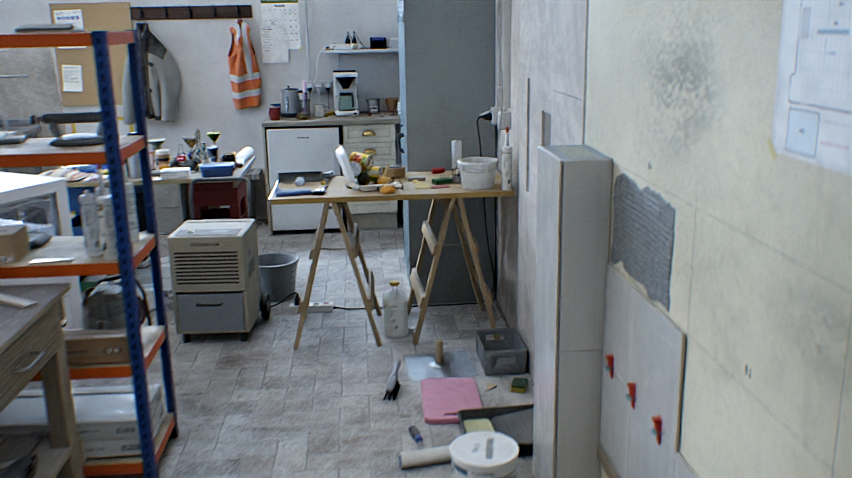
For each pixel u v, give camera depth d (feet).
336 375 12.726
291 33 21.808
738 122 5.286
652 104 6.820
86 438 9.692
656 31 6.664
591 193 7.990
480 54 14.744
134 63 9.764
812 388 4.527
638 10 7.068
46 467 8.505
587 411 8.586
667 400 6.641
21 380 7.565
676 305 6.466
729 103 5.403
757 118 5.031
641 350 7.226
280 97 22.215
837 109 4.179
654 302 6.957
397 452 10.416
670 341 6.524
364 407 11.651
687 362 6.288
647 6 6.847
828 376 4.365
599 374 8.489
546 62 10.748
